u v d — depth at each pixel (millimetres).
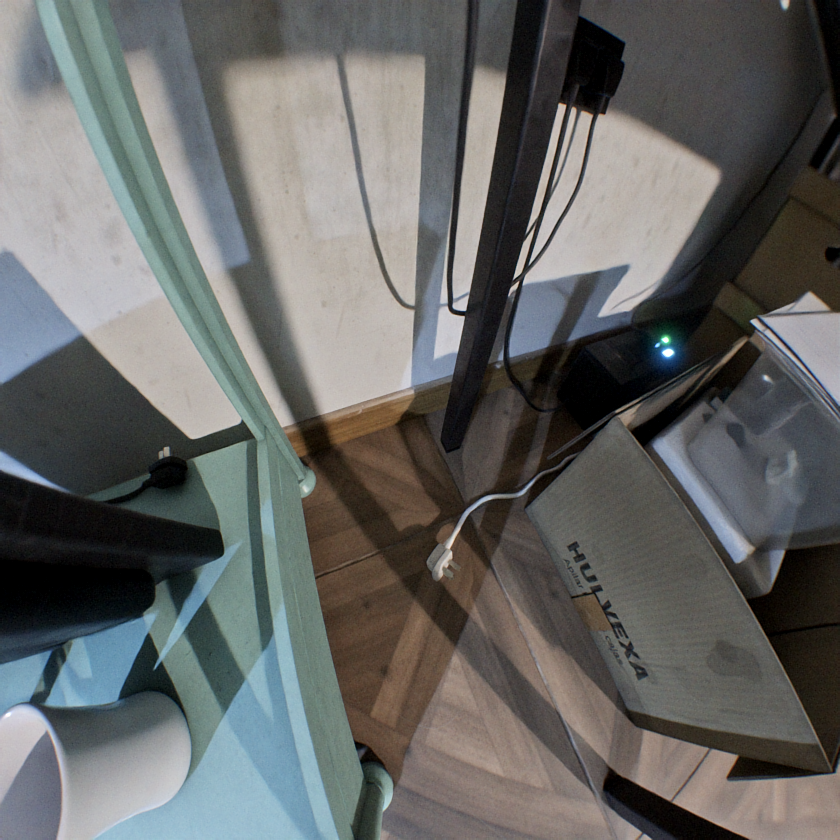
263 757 150
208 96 131
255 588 226
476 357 305
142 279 192
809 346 144
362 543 382
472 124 209
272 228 218
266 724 165
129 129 89
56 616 80
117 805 74
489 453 474
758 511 230
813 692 97
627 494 226
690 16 142
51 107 83
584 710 256
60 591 85
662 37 163
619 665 259
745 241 560
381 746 243
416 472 450
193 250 161
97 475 305
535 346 522
